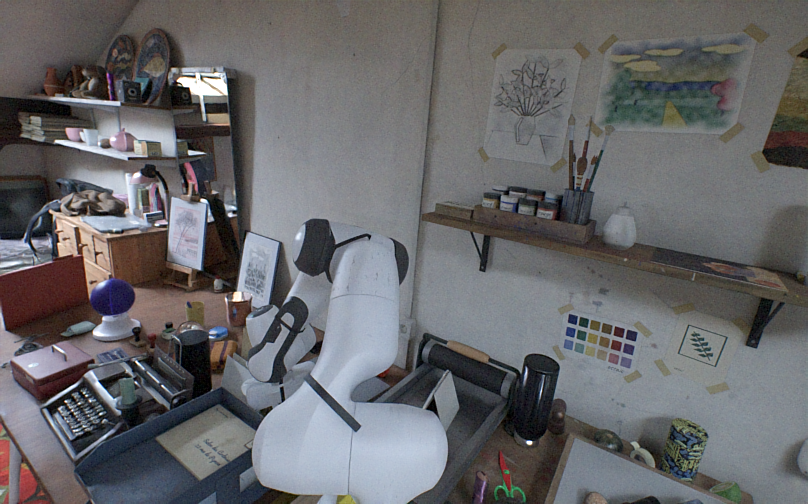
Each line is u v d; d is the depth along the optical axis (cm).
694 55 90.5
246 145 188.7
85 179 309.2
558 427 112.7
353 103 148.2
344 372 52.5
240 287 201.0
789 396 91.7
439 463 50.2
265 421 50.7
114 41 238.2
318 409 50.1
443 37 123.8
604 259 90.0
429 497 83.2
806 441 90.8
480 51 118.1
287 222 181.6
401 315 152.1
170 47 210.5
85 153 300.2
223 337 165.1
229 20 179.8
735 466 100.1
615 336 110.6
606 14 98.8
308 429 48.9
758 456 97.0
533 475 98.4
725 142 90.1
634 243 102.5
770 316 84.3
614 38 98.5
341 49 147.0
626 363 110.2
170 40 209.4
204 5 188.1
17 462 164.0
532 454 105.0
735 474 100.4
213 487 85.0
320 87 156.1
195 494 81.7
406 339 152.3
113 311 154.9
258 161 185.7
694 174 94.4
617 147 102.4
